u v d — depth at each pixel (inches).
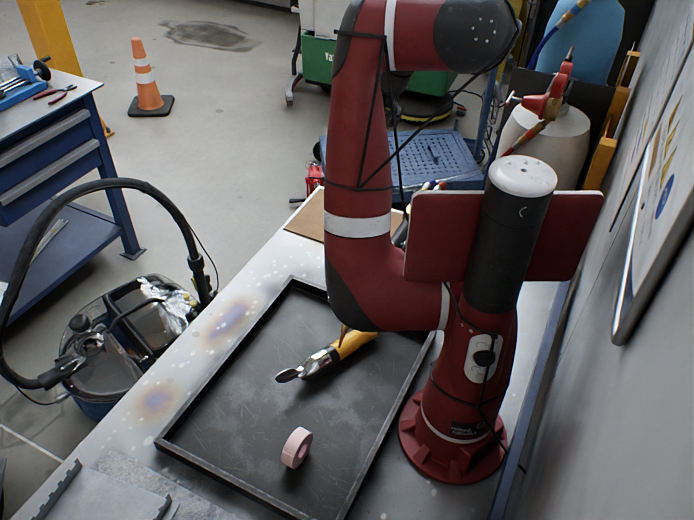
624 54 125.78
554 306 49.75
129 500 38.43
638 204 27.02
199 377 46.23
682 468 10.76
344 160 31.79
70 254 95.25
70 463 40.55
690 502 9.83
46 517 37.48
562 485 23.34
